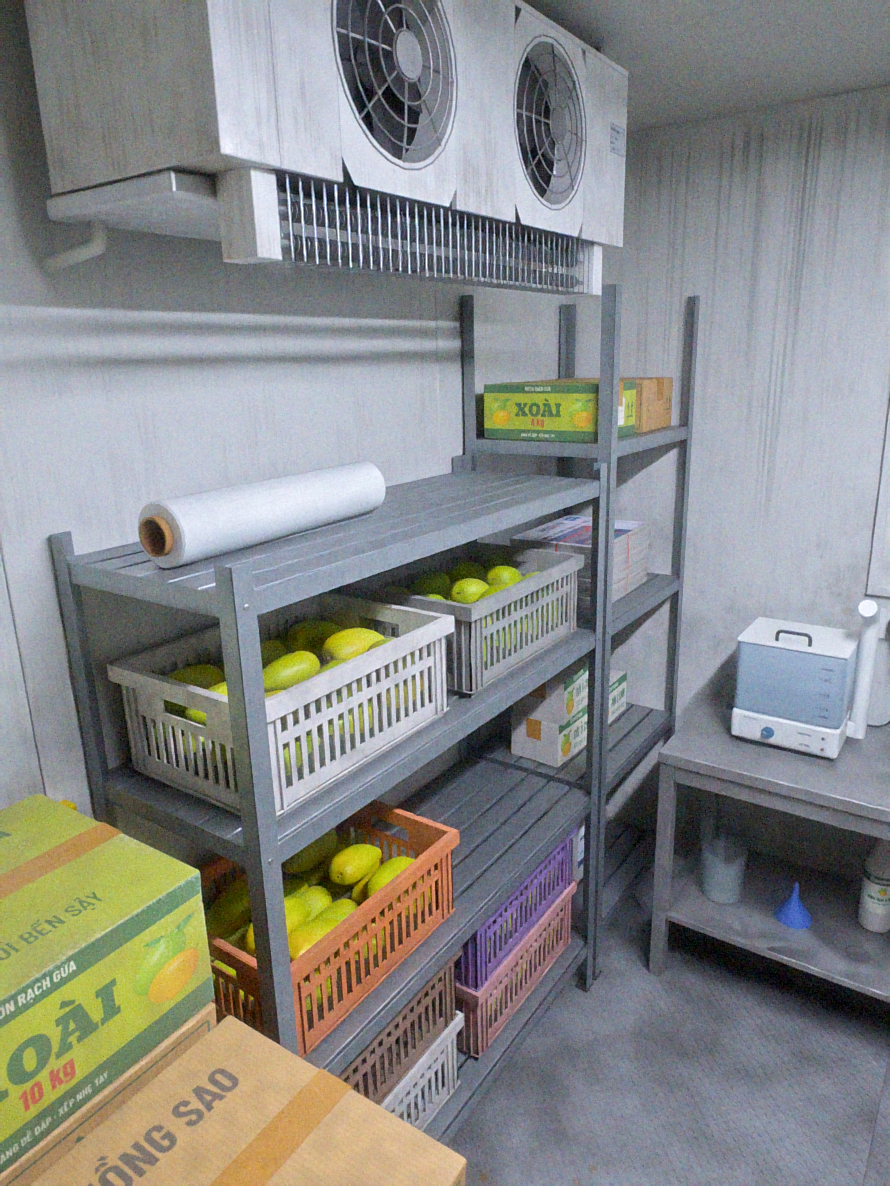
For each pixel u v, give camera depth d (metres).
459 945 1.653
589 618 2.153
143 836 1.488
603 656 2.071
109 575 1.188
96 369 1.288
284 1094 0.934
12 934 0.913
